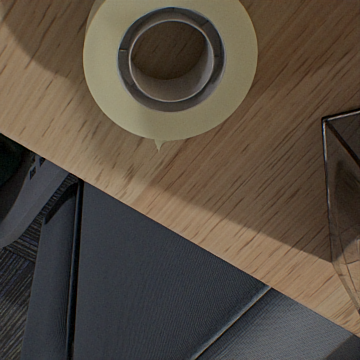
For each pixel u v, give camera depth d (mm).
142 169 214
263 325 446
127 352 555
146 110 180
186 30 187
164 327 522
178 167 215
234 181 222
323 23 192
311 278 255
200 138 210
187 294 517
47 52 185
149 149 209
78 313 719
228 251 241
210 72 176
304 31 192
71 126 201
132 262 652
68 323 718
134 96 179
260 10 187
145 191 219
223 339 463
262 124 210
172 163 214
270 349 458
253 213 231
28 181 1031
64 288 806
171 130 185
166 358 496
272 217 234
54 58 187
